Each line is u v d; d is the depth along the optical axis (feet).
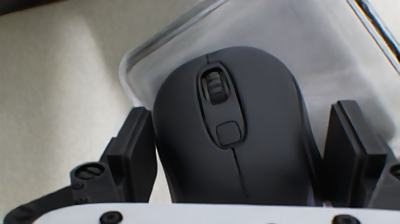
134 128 0.451
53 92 0.859
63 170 0.847
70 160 0.845
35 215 0.369
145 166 0.478
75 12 0.858
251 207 0.287
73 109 0.849
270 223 0.265
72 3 0.860
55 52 0.862
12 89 0.876
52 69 0.861
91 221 0.287
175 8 0.820
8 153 0.870
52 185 0.849
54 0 0.967
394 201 0.312
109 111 0.835
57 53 0.861
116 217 0.283
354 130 0.398
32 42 0.872
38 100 0.864
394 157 0.396
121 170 0.412
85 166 0.408
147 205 0.301
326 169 0.488
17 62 0.876
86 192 0.363
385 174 0.343
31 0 0.976
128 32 0.835
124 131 0.445
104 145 0.833
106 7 0.846
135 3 0.835
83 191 0.365
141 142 0.456
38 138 0.860
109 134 0.832
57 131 0.853
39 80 0.865
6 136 0.873
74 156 0.844
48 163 0.853
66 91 0.853
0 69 0.883
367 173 0.369
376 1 0.752
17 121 0.870
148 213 0.289
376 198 0.317
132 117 0.476
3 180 0.869
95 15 0.849
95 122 0.839
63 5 0.863
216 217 0.276
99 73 0.842
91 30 0.850
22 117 0.869
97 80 0.842
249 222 0.267
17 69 0.876
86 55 0.849
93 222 0.285
